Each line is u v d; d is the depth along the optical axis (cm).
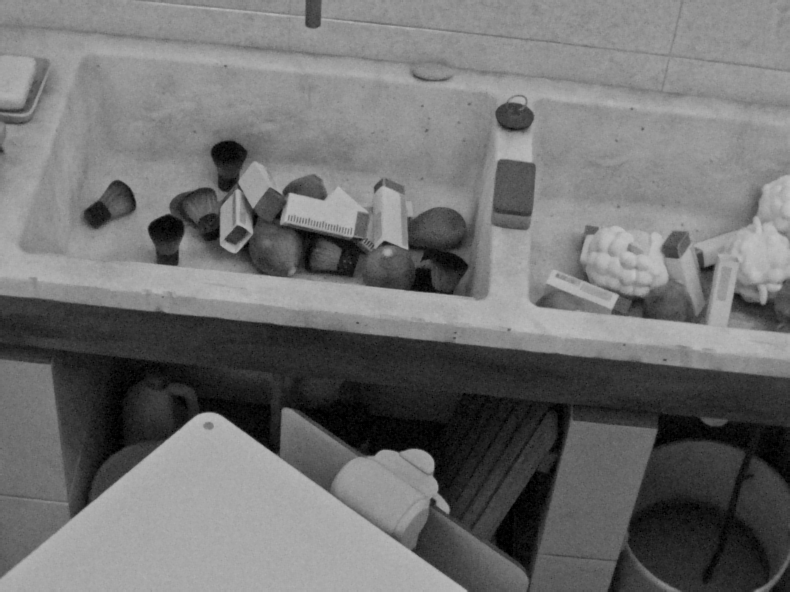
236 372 277.2
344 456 185.1
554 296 214.2
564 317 196.2
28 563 166.8
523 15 219.7
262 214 219.2
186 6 222.7
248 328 199.8
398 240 220.2
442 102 225.8
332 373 213.3
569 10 218.4
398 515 173.2
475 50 224.6
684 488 267.2
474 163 231.9
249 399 282.1
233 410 284.6
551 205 235.7
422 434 285.4
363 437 274.7
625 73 225.4
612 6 217.4
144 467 176.3
